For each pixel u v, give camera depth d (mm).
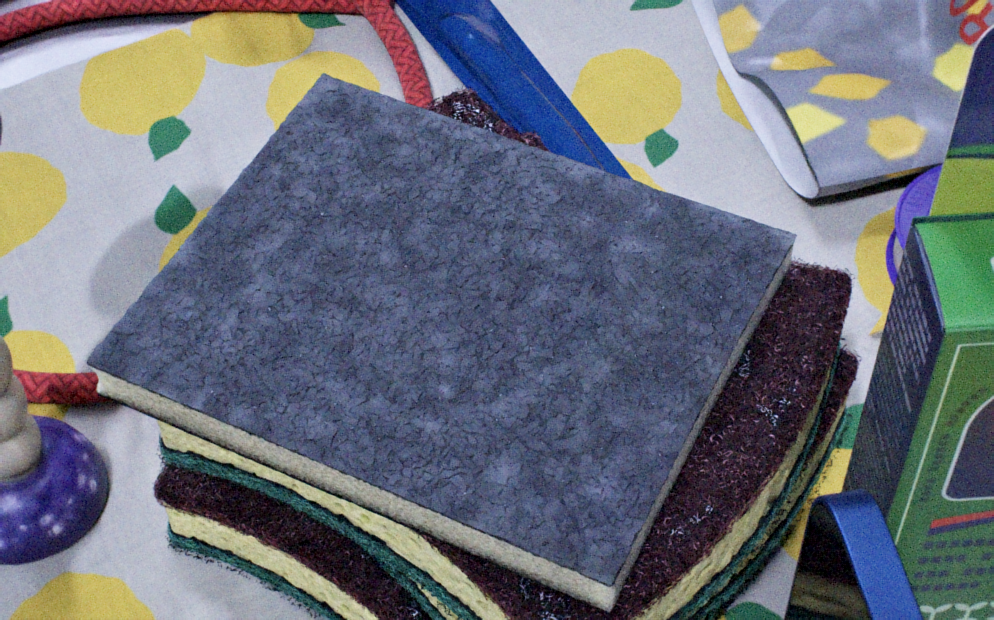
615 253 363
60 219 494
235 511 399
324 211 373
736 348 349
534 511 322
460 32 525
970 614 390
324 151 385
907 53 527
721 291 355
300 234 369
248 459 363
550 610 323
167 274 363
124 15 550
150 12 548
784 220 485
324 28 544
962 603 385
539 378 342
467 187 376
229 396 342
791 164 498
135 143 513
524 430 334
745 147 504
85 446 428
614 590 316
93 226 492
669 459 329
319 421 337
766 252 362
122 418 448
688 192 493
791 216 486
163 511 428
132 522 427
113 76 532
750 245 363
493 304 355
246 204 375
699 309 353
